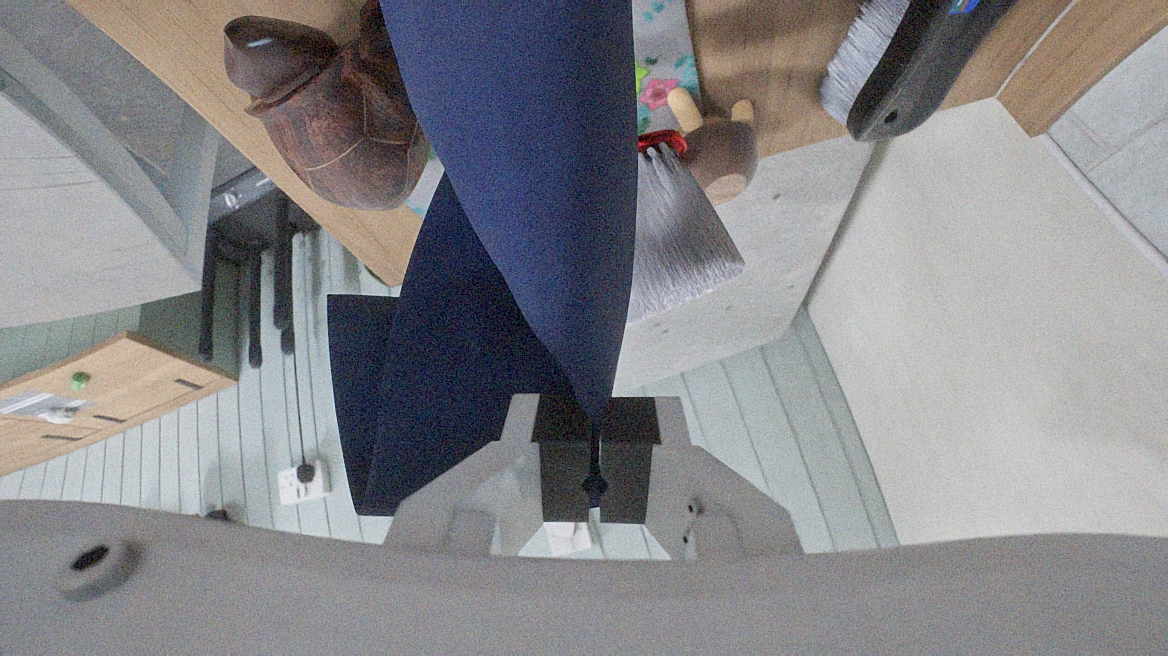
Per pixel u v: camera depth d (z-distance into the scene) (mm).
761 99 347
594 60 96
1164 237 323
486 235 92
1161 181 315
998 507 600
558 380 114
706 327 915
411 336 113
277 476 1282
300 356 1392
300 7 199
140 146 1064
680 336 919
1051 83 345
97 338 1092
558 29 89
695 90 320
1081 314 400
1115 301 366
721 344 1033
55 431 1303
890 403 878
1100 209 354
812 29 292
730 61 307
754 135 325
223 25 192
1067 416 447
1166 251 325
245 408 1373
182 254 382
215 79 214
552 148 90
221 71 211
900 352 790
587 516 90
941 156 528
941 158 529
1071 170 365
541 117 89
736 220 602
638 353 937
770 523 64
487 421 106
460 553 52
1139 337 358
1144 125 315
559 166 91
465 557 51
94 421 1321
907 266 691
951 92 380
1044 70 347
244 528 52
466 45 87
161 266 367
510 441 83
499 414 108
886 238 726
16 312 355
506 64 87
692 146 315
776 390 1133
